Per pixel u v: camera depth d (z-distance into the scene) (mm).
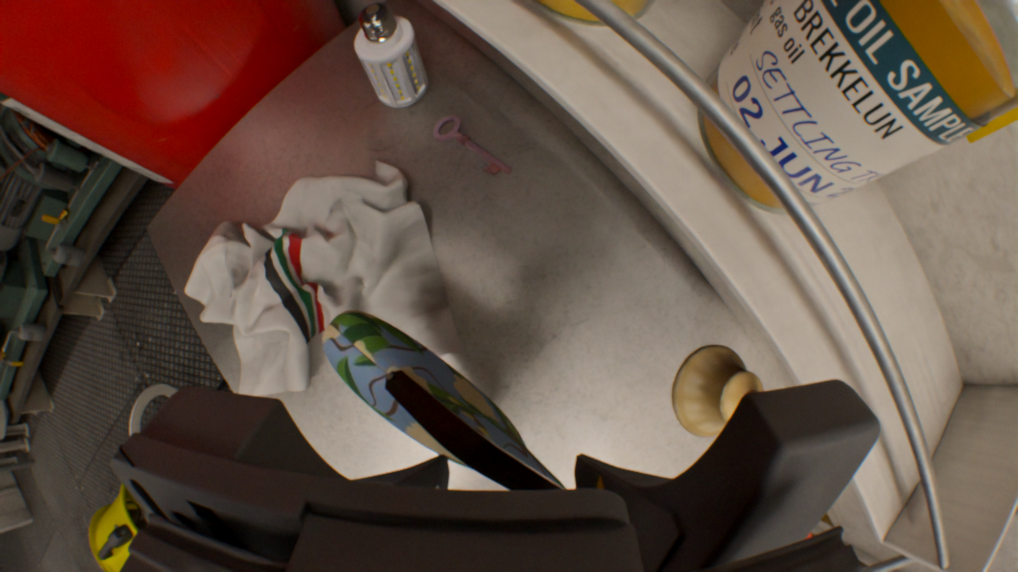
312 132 352
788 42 66
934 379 105
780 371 293
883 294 113
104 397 1223
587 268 325
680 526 53
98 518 859
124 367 1235
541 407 313
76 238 1033
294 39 386
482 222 334
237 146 356
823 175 81
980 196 65
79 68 190
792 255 118
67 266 1022
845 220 118
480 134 344
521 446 166
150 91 271
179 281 341
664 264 323
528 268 328
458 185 339
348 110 353
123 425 1204
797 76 68
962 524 56
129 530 764
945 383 104
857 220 118
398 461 312
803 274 117
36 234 861
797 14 59
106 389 1227
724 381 263
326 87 358
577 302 322
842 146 68
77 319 1276
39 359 979
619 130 126
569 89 128
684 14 131
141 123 297
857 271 115
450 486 308
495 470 118
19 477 1185
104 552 692
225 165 354
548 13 133
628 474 91
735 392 252
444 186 339
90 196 952
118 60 216
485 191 337
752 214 120
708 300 317
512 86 349
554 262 327
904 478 101
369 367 159
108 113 257
